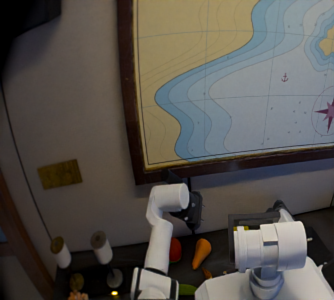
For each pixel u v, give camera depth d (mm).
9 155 597
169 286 629
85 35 575
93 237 801
